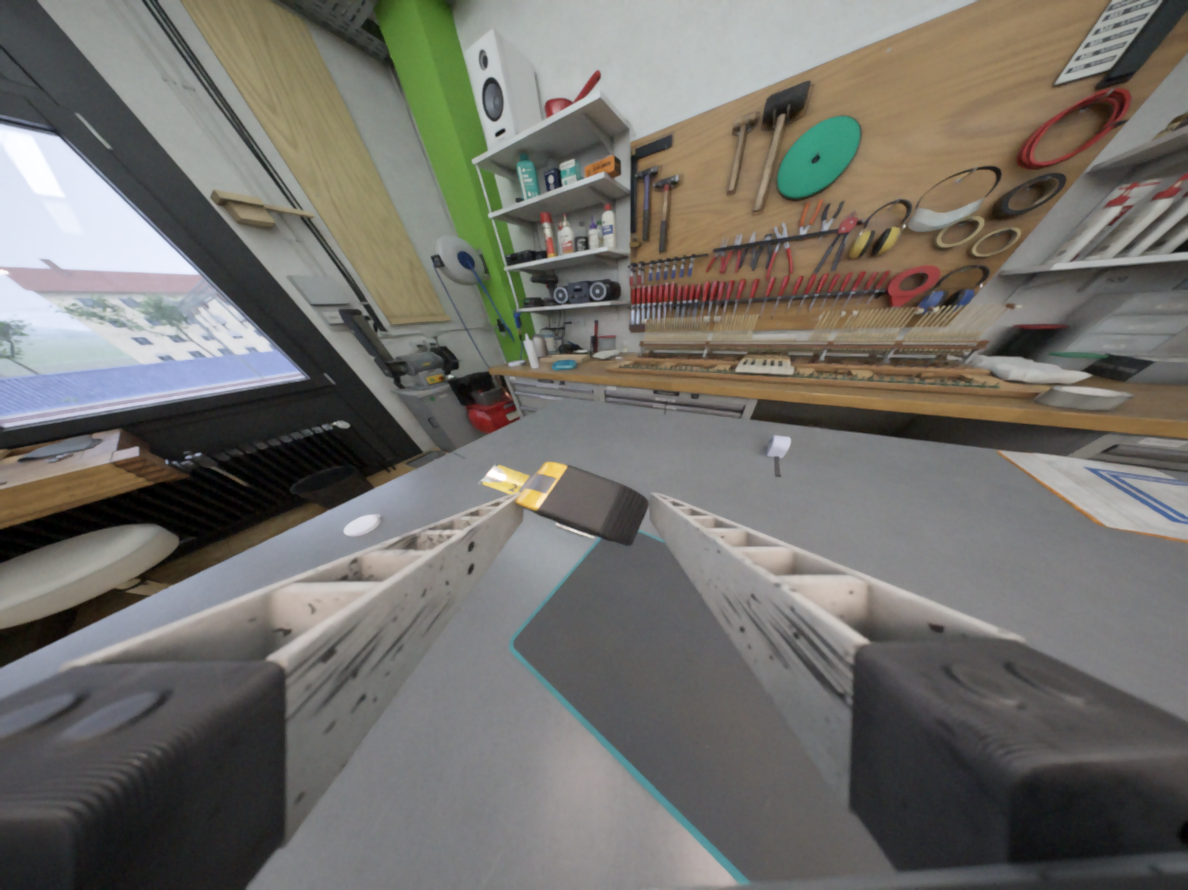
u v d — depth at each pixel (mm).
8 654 846
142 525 852
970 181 794
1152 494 407
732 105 908
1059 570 317
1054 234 795
